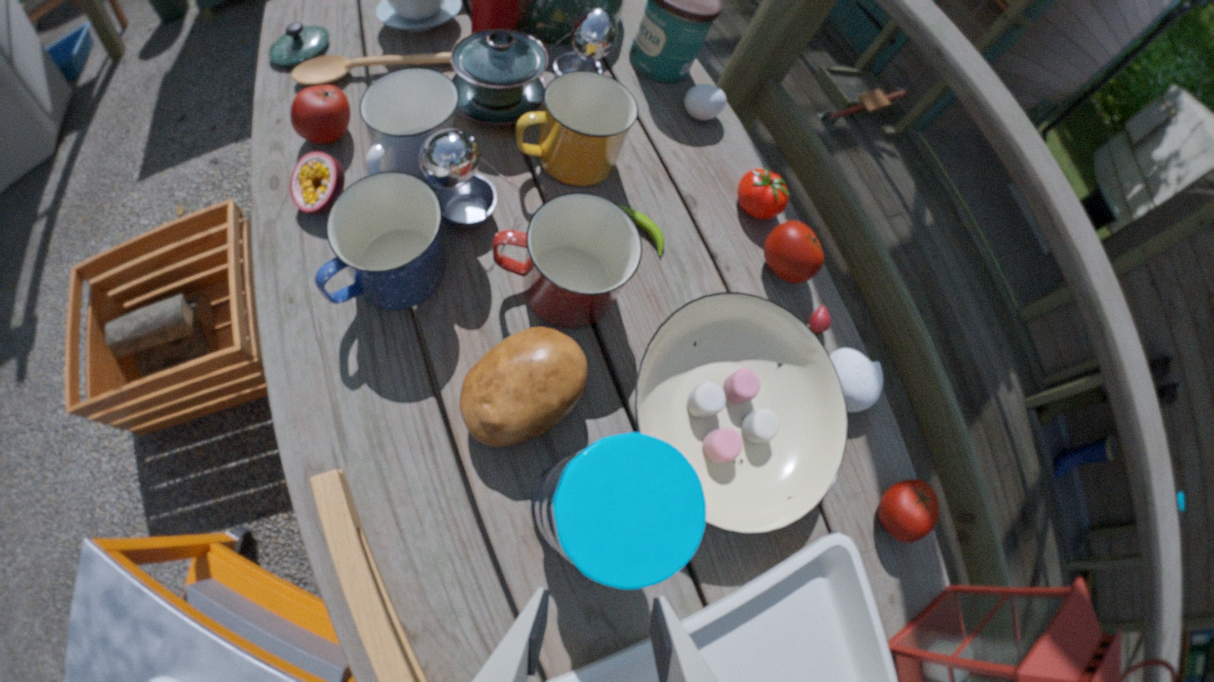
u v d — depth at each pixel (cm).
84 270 68.9
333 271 30.7
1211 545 68.1
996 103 36.5
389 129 42.2
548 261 42.1
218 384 80.9
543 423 32.4
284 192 39.1
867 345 140.7
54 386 79.0
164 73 120.4
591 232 40.5
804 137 69.3
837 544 35.0
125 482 79.5
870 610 33.2
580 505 20.9
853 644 34.8
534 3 48.4
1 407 68.9
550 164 44.1
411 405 35.6
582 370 33.8
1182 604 76.6
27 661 45.4
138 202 103.4
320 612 68.7
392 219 38.6
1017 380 156.9
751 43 69.0
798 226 43.5
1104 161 303.9
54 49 101.8
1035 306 162.8
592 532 20.6
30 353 78.2
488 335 38.9
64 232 92.5
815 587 36.8
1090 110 459.9
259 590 65.8
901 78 196.6
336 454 32.9
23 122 76.0
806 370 41.1
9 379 72.7
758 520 34.7
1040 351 165.6
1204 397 81.3
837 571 36.1
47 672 48.0
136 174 105.8
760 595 35.7
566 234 41.2
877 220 163.5
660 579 20.4
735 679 32.6
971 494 54.3
